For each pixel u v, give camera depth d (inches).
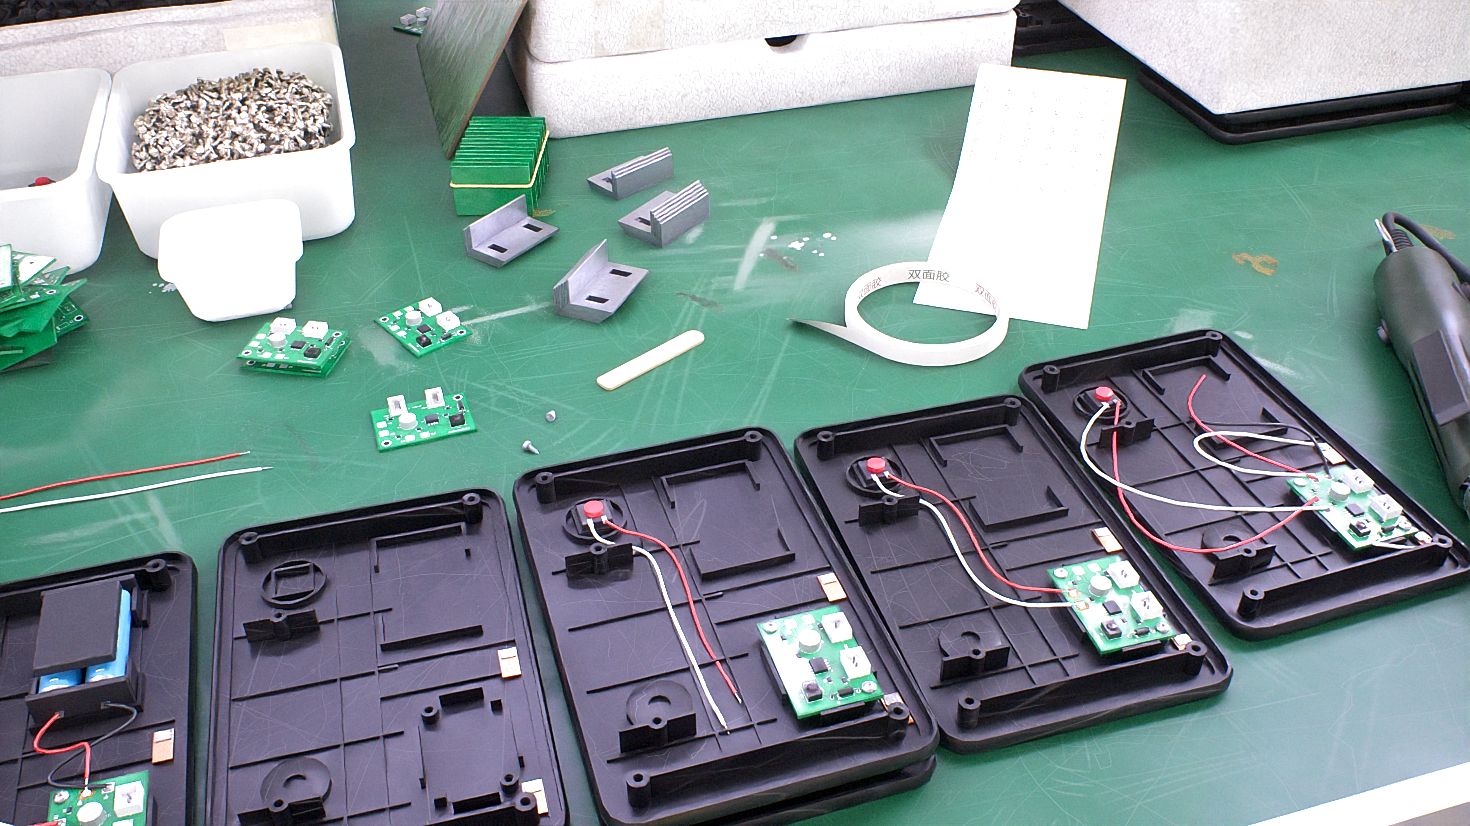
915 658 19.93
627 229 30.41
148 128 30.70
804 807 17.54
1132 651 19.76
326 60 33.90
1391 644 20.23
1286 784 18.17
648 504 21.95
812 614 19.57
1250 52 32.07
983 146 32.73
